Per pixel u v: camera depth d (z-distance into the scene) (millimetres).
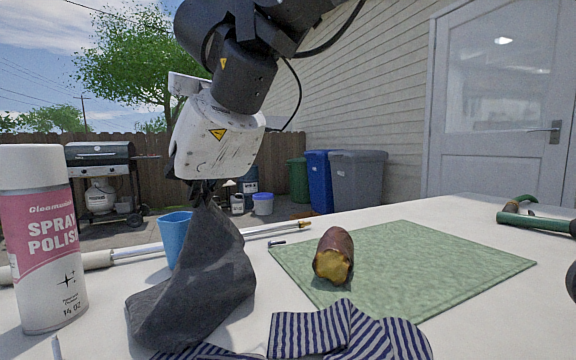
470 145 1926
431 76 2169
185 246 360
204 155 267
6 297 375
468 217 702
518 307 323
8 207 273
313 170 3178
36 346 280
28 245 282
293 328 291
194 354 261
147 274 432
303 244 534
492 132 1782
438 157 2179
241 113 239
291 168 3786
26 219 279
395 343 265
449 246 505
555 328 286
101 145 2709
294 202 3875
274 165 4372
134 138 3470
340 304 307
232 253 355
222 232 361
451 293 350
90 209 2809
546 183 1533
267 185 4364
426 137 2257
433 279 386
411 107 2397
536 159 1576
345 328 269
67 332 300
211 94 237
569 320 298
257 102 239
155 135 3562
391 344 263
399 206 840
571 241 523
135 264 471
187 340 267
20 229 278
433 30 2119
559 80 1446
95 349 273
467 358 250
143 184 3576
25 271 285
